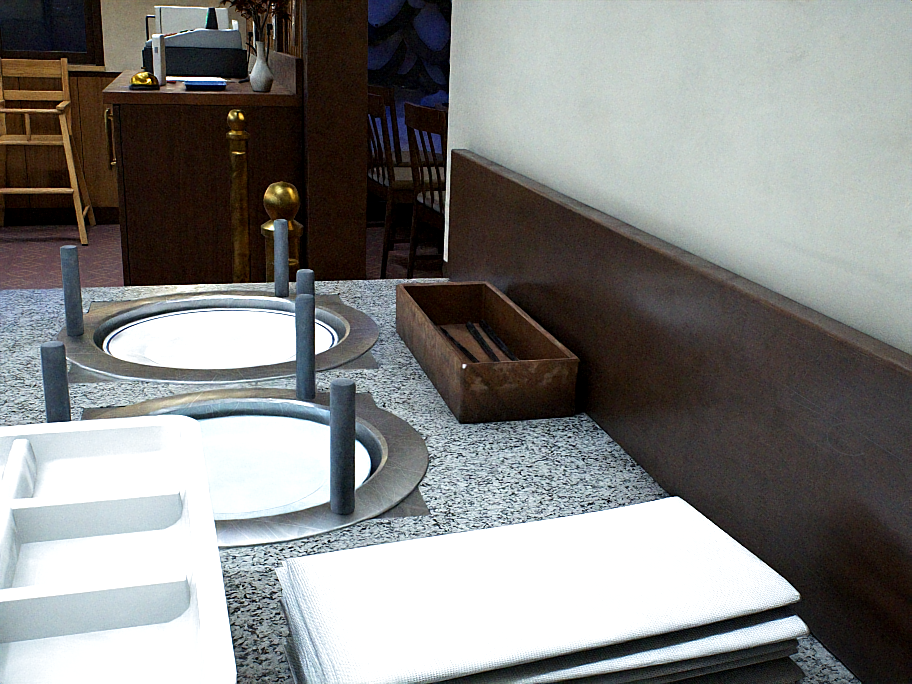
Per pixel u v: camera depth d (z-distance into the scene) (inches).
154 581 14.72
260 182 115.92
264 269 119.01
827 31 20.91
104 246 206.51
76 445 19.86
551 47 36.62
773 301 22.04
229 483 28.29
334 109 111.71
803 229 22.03
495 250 41.47
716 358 24.21
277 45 134.04
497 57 42.97
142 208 113.50
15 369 34.76
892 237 19.24
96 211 226.83
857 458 19.17
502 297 38.84
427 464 28.23
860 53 19.92
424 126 156.42
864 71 19.83
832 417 19.88
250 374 34.77
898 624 18.23
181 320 42.62
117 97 109.43
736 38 24.36
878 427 18.54
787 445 21.44
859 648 19.36
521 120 40.25
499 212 40.71
